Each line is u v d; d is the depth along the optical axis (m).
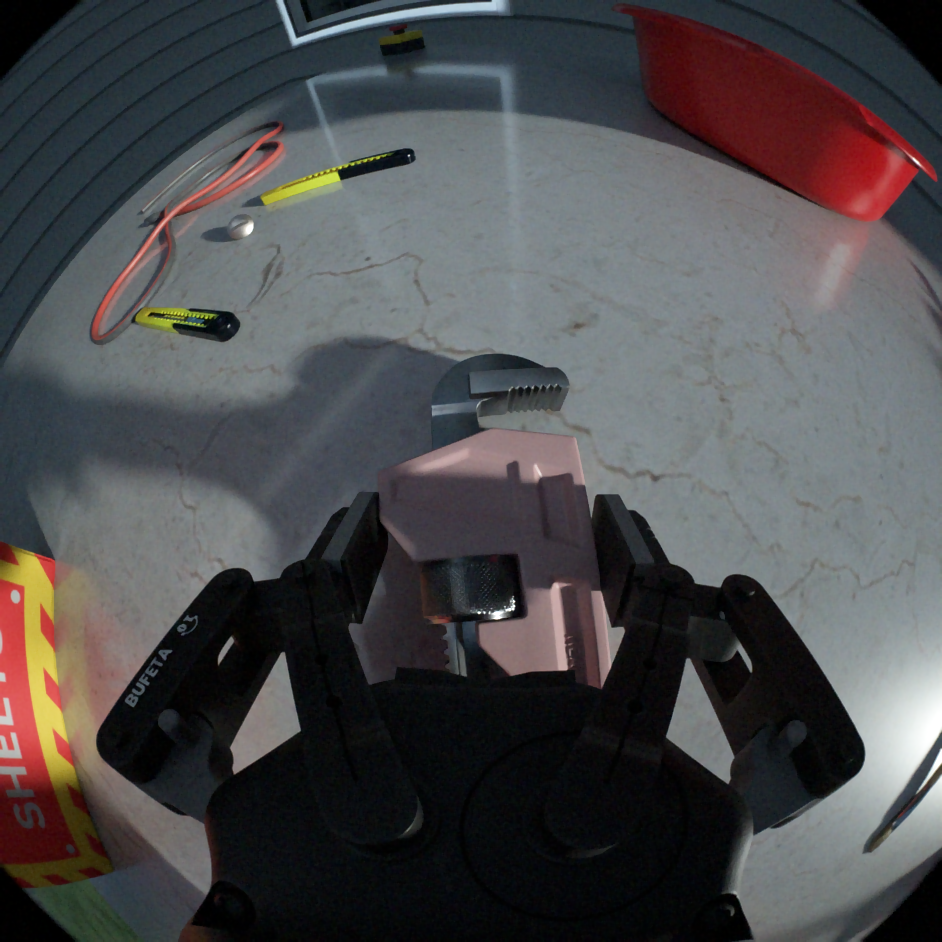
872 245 0.182
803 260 0.174
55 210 0.496
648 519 0.135
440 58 0.413
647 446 0.144
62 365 0.234
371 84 0.371
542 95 0.285
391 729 0.052
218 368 0.184
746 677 0.071
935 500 0.110
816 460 0.132
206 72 0.579
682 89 0.190
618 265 0.177
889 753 0.070
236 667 0.079
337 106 0.339
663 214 0.192
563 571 0.113
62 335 0.260
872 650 0.097
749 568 0.123
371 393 0.165
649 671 0.053
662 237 0.184
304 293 0.194
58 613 0.146
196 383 0.183
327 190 0.237
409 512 0.118
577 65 0.351
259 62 0.694
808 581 0.116
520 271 0.181
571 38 0.418
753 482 0.134
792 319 0.158
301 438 0.162
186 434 0.172
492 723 0.053
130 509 0.162
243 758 0.116
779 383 0.146
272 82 0.812
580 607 0.112
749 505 0.131
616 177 0.209
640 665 0.055
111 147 0.527
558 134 0.240
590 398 0.153
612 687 0.052
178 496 0.160
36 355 0.270
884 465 0.124
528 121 0.254
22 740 0.071
